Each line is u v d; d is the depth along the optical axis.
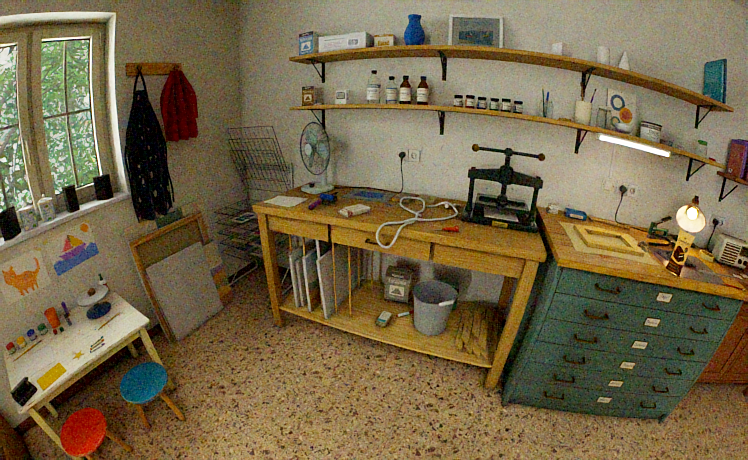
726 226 0.991
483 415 1.276
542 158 1.223
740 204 0.896
